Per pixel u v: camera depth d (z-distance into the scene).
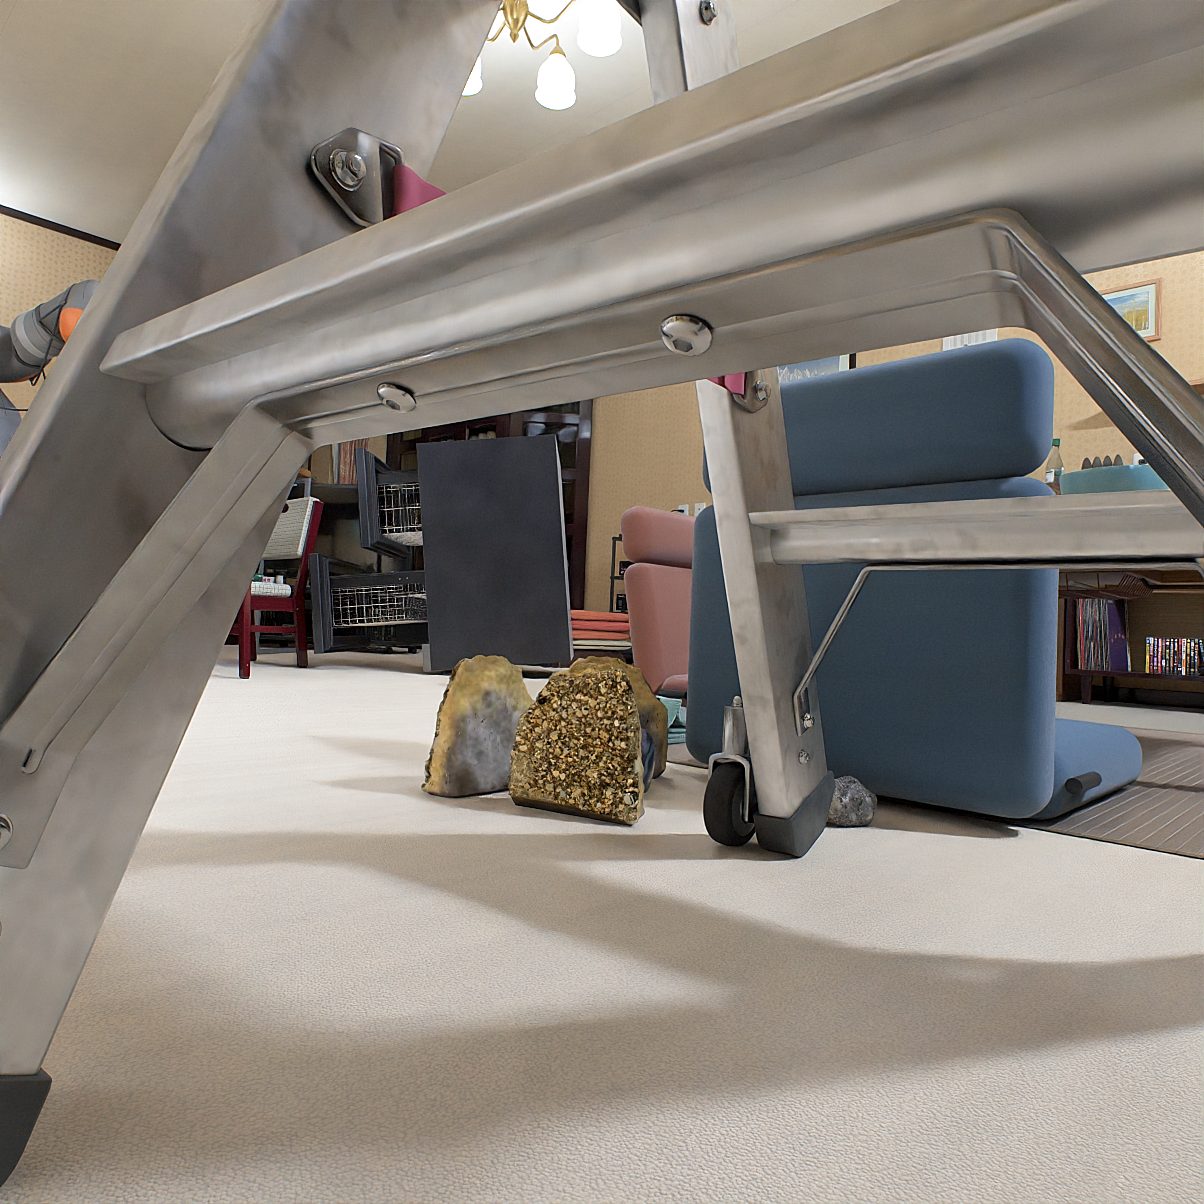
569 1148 0.312
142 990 0.427
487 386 0.206
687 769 1.197
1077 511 0.530
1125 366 0.107
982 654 0.874
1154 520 0.527
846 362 4.175
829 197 0.143
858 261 0.139
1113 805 1.042
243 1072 0.354
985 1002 0.457
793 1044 0.400
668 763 1.244
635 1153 0.311
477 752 0.945
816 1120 0.338
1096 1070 0.388
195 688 0.319
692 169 0.146
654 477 5.028
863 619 0.967
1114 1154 0.324
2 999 0.271
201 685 0.321
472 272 0.193
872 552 0.642
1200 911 0.637
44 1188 0.279
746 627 0.691
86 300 2.322
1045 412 0.873
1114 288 3.364
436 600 3.076
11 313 4.692
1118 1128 0.342
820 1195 0.292
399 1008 0.419
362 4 0.373
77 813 0.287
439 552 3.082
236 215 0.329
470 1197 0.283
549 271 0.182
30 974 0.277
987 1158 0.318
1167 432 0.106
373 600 4.933
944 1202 0.291
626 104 3.513
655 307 0.163
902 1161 0.313
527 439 3.101
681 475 4.885
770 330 0.160
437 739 0.938
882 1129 0.334
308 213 0.354
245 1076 0.351
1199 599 3.115
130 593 0.265
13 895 0.273
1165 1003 0.466
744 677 0.707
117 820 0.298
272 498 0.273
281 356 0.248
